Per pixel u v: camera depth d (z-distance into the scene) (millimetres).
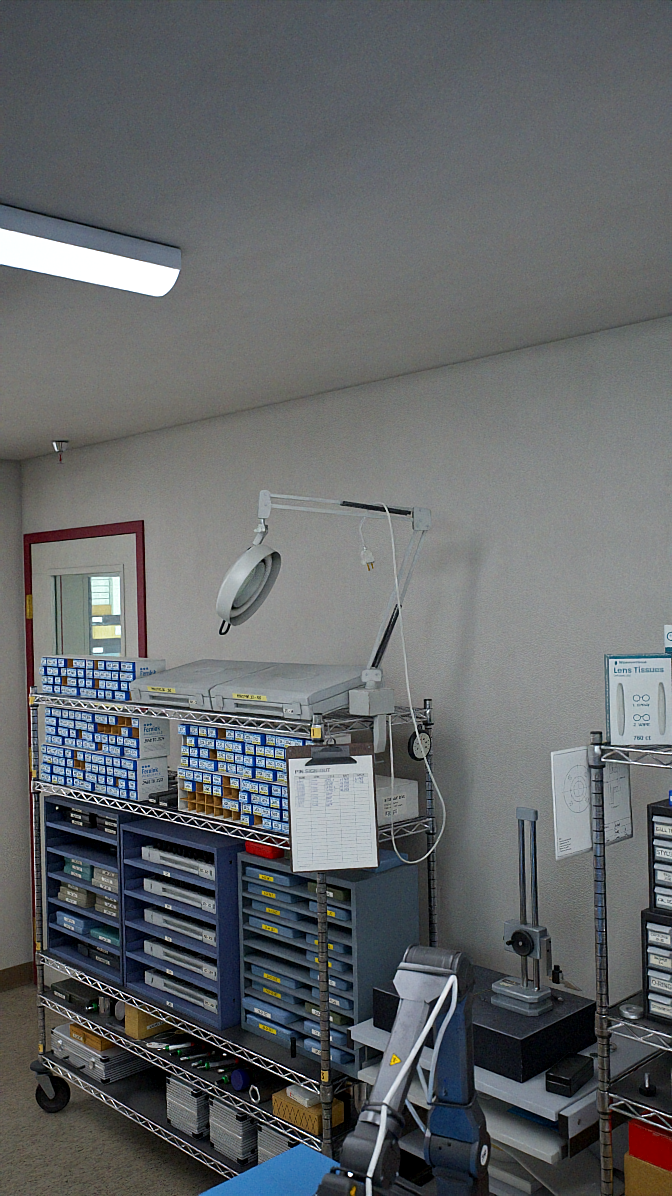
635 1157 2168
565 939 2962
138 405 3780
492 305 2565
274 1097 2918
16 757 5152
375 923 2835
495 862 3134
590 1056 2494
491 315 2658
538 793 3019
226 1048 3068
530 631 3030
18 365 3094
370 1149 1302
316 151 1649
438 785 3289
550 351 2964
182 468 4227
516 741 3072
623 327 2799
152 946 3441
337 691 2893
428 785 3060
